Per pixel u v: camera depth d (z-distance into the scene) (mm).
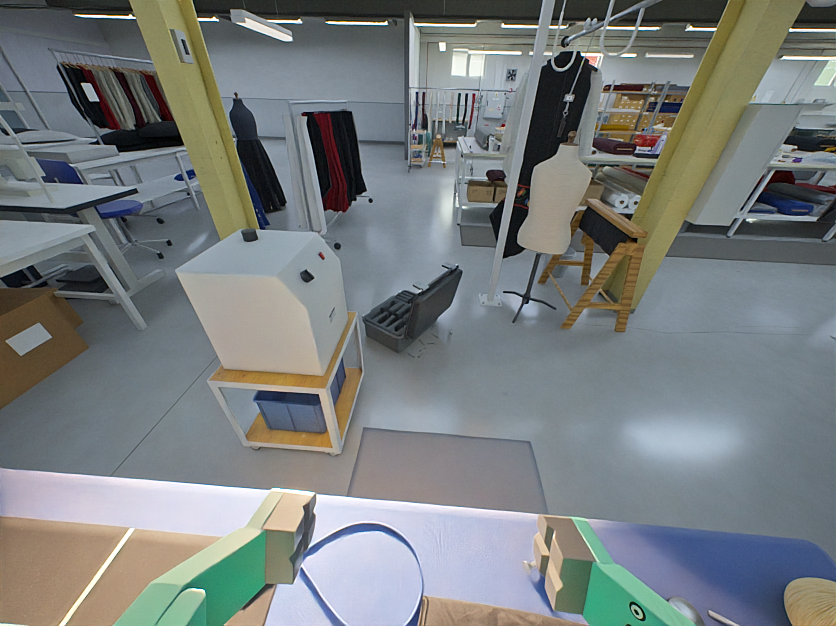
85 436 1487
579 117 2088
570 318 2234
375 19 7336
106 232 2297
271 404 1304
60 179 2466
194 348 2013
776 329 2352
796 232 4215
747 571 408
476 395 1750
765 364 2027
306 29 9548
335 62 9970
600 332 2264
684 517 1260
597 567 82
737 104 1654
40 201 2017
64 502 455
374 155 8925
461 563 406
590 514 1259
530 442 1508
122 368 1854
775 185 4237
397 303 2226
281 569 86
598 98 2086
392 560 407
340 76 10175
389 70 9991
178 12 1797
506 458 1437
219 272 926
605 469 1416
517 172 1973
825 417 1691
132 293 2516
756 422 1651
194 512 447
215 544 78
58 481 479
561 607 86
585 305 2160
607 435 1561
